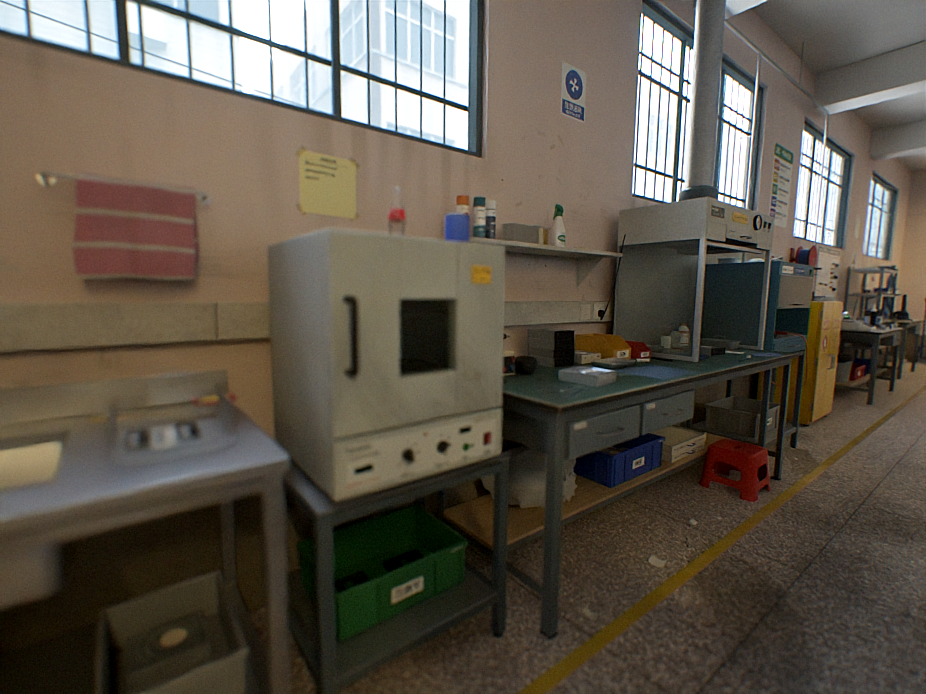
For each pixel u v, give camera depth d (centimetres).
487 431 134.3
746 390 421.0
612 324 277.9
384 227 176.4
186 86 132.5
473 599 142.1
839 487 267.3
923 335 777.3
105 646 104.2
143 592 137.7
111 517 75.7
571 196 242.8
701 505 242.4
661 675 133.7
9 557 75.0
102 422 113.2
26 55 111.7
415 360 150.9
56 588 79.5
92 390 120.3
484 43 200.7
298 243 115.6
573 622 154.9
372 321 107.7
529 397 145.5
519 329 228.1
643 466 238.3
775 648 144.4
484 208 186.6
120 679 106.4
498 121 206.6
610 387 162.6
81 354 123.7
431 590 142.4
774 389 378.3
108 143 122.9
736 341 278.7
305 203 156.7
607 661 138.6
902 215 786.5
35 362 118.1
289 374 128.9
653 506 240.7
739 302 298.9
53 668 109.9
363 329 106.4
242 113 142.2
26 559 76.3
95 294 124.3
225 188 141.3
